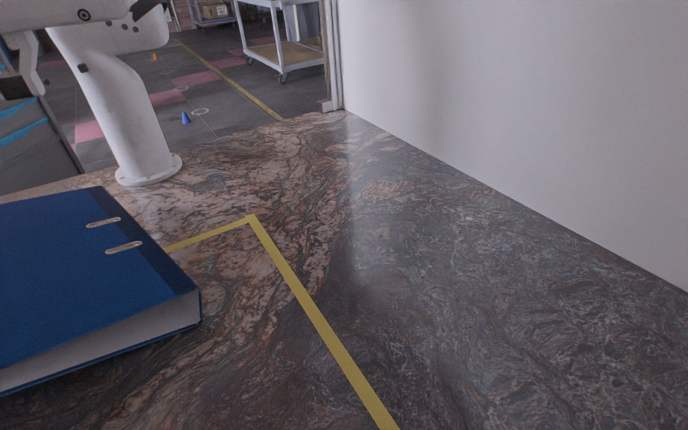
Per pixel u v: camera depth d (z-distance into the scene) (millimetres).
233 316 436
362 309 432
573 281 446
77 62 579
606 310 409
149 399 361
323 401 348
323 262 501
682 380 342
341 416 336
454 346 386
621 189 443
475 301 431
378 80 789
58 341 326
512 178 577
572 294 430
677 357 360
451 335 396
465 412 332
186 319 431
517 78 509
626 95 404
